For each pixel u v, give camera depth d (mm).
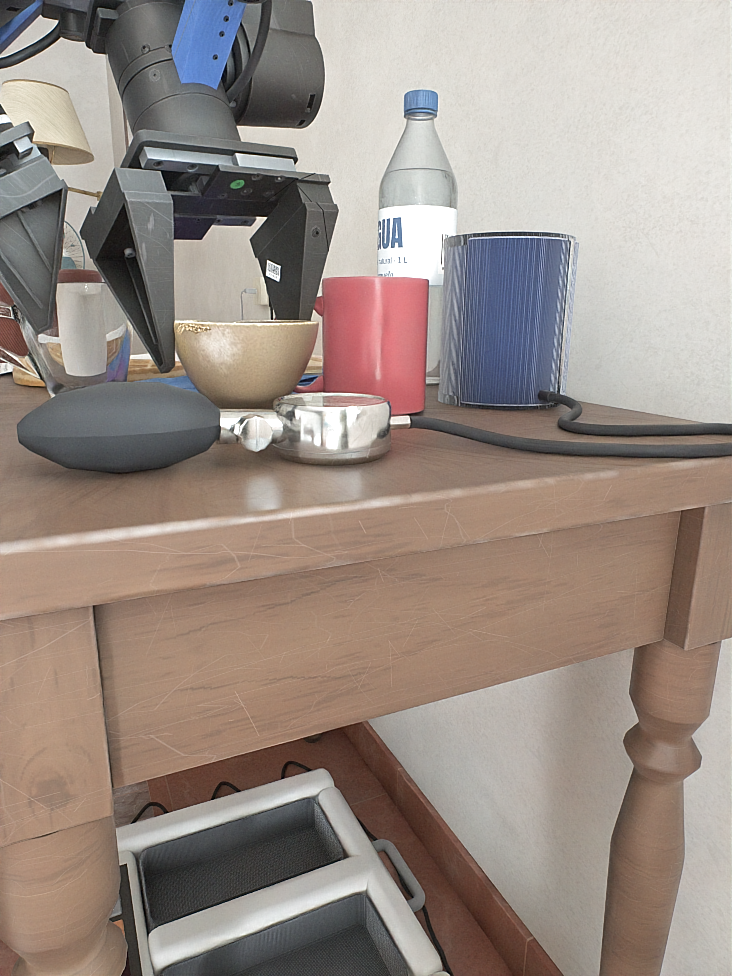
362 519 270
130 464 298
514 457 352
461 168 761
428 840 989
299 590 311
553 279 503
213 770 1170
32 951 281
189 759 307
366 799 1104
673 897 491
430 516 284
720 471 358
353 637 330
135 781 298
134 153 348
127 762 295
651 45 515
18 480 295
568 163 608
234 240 1693
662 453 351
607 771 642
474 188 742
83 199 4039
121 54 377
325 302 478
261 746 323
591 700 652
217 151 369
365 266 1015
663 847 476
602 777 649
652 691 451
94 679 262
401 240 650
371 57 931
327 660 327
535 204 654
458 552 345
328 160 1102
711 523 401
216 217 411
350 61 992
